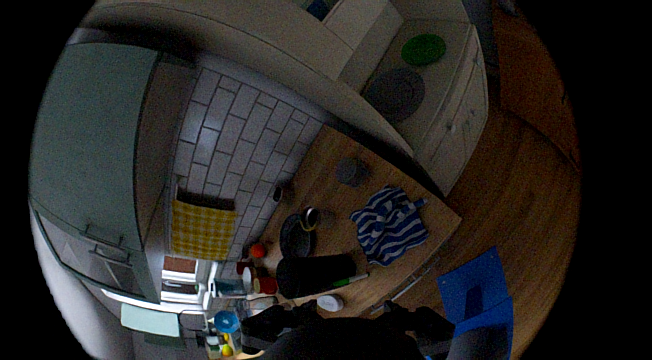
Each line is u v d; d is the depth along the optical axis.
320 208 0.604
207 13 0.105
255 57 0.276
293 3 0.135
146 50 0.122
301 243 0.633
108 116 0.136
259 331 0.081
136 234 0.267
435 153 0.473
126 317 0.643
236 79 0.477
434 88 0.390
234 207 0.756
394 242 0.345
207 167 0.599
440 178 0.616
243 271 0.806
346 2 0.146
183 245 0.666
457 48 0.298
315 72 0.220
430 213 0.309
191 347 1.762
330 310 0.414
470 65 0.323
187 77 0.359
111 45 0.070
